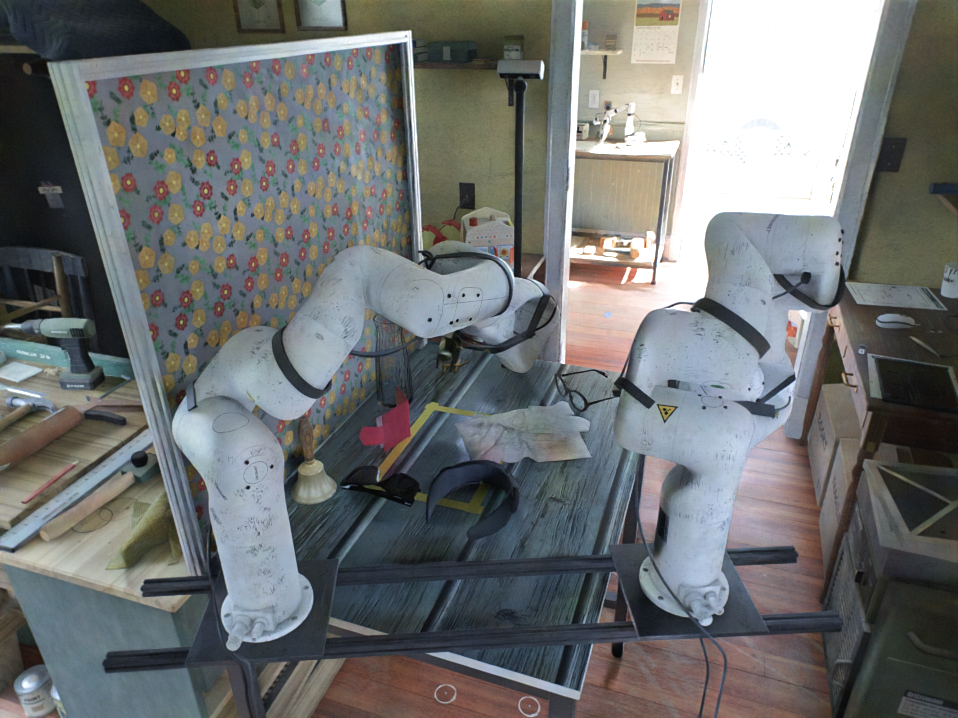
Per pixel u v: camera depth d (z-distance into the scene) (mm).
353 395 1504
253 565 897
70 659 1432
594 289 4565
